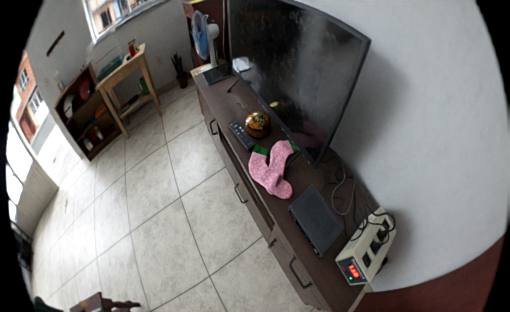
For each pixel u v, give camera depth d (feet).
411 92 1.024
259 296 2.792
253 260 3.160
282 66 1.704
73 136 2.877
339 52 1.023
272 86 2.048
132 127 4.940
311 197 1.789
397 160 1.463
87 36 2.021
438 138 0.845
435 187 0.981
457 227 0.643
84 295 1.695
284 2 1.213
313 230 1.602
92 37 2.231
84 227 2.761
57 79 1.524
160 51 4.744
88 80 2.682
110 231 2.983
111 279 2.354
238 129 2.322
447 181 0.799
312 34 1.159
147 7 3.322
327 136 1.543
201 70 3.778
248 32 1.957
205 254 3.146
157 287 2.612
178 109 5.379
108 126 4.619
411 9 0.605
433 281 0.933
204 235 3.351
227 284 2.877
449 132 0.686
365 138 1.844
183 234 3.309
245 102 2.737
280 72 1.783
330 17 0.928
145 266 2.787
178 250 3.114
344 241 1.643
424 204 1.170
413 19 0.644
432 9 0.380
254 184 1.979
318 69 1.292
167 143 4.579
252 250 3.265
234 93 2.862
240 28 2.076
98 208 3.215
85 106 3.256
